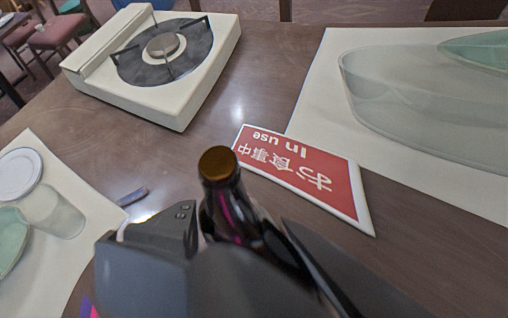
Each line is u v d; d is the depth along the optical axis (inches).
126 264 4.05
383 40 12.90
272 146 10.55
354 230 8.39
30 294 10.83
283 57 14.62
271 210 9.07
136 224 4.86
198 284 3.08
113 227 11.68
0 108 92.92
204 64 16.21
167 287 3.66
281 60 14.54
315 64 13.02
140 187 13.41
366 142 9.79
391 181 8.99
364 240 8.25
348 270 4.49
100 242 4.45
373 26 13.74
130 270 3.99
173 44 19.09
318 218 8.65
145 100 16.65
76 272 10.50
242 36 19.19
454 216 8.44
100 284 4.20
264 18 56.74
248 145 11.29
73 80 24.87
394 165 9.24
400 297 4.37
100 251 4.38
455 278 7.83
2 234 13.85
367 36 13.33
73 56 25.11
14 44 92.25
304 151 9.87
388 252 8.10
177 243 4.03
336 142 9.97
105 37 25.04
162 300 3.67
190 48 18.39
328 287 4.58
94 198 14.25
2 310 11.07
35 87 93.48
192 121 15.66
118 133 18.56
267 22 18.36
